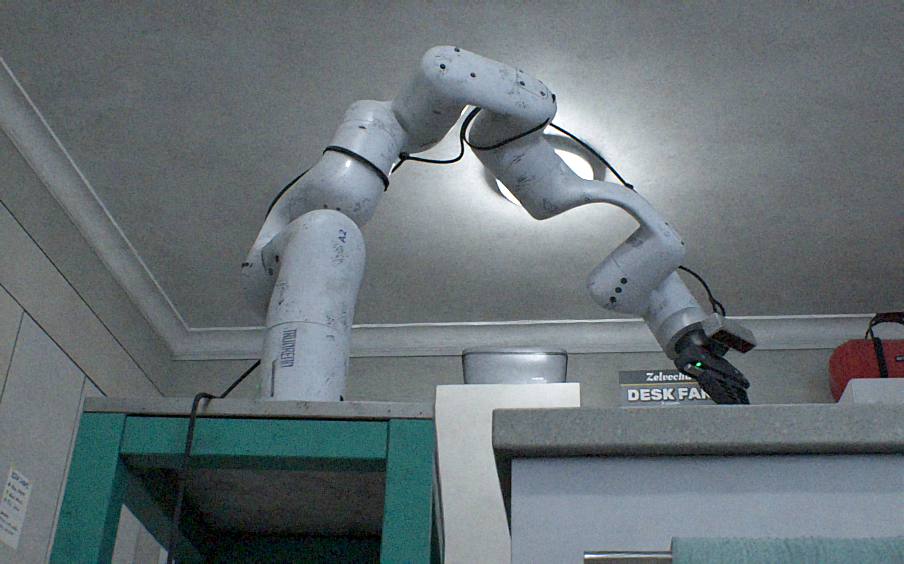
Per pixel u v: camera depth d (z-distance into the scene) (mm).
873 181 3485
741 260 3933
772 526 894
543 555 900
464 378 3949
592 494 922
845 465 914
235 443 929
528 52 2993
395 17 2886
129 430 935
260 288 1258
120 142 3402
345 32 2942
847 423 911
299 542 1245
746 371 4283
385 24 2911
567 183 1438
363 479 1078
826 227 3728
